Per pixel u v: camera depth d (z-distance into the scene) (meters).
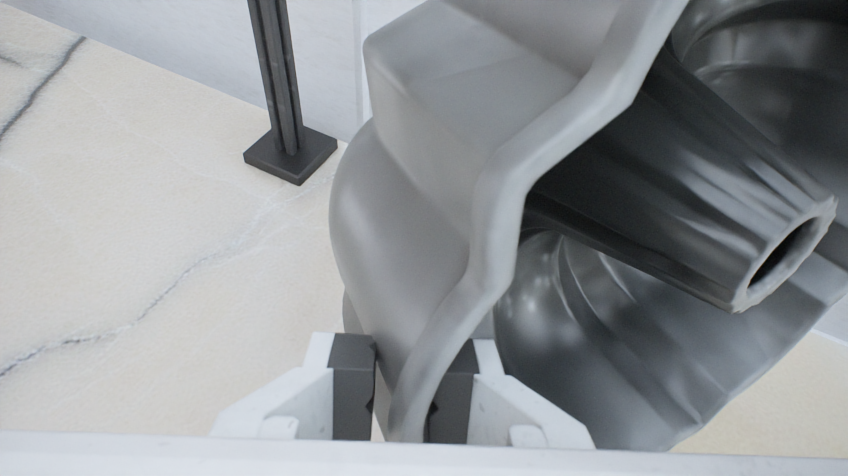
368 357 0.114
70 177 0.461
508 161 0.074
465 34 0.106
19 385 0.343
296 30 0.539
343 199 0.136
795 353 0.386
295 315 0.385
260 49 0.404
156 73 0.561
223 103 0.535
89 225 0.428
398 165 0.122
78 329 0.370
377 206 0.122
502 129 0.084
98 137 0.495
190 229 0.431
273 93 0.435
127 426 0.330
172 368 0.355
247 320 0.381
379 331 0.116
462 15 0.112
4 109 0.513
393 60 0.113
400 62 0.111
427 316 0.100
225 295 0.393
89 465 0.069
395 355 0.109
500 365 0.114
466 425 0.115
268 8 0.374
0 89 0.532
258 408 0.094
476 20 0.108
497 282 0.085
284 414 0.098
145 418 0.334
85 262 0.406
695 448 0.339
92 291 0.390
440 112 0.095
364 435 0.115
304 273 0.409
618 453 0.079
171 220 0.436
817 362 0.382
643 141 0.168
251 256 0.417
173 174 0.469
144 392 0.344
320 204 0.455
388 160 0.125
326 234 0.435
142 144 0.491
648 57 0.072
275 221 0.441
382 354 0.117
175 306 0.385
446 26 0.112
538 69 0.090
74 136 0.494
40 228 0.424
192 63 0.680
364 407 0.113
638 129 0.169
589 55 0.082
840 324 0.494
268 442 0.076
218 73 0.669
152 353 0.361
